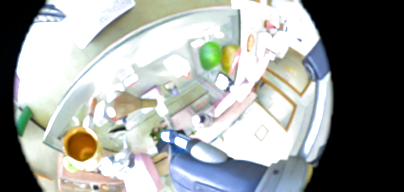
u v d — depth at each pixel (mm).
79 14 290
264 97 2896
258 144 1245
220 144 1582
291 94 1327
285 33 318
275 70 1985
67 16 225
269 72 1896
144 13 684
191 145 82
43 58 287
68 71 596
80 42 443
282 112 2320
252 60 407
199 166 57
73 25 315
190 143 85
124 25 679
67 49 472
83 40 451
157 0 630
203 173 51
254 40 289
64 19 221
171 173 73
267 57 404
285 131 1035
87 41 479
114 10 440
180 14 424
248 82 480
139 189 298
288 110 1967
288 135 943
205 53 186
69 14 227
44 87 423
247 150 1288
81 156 170
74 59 581
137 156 412
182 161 69
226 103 481
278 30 373
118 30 683
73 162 110
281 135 1054
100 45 677
